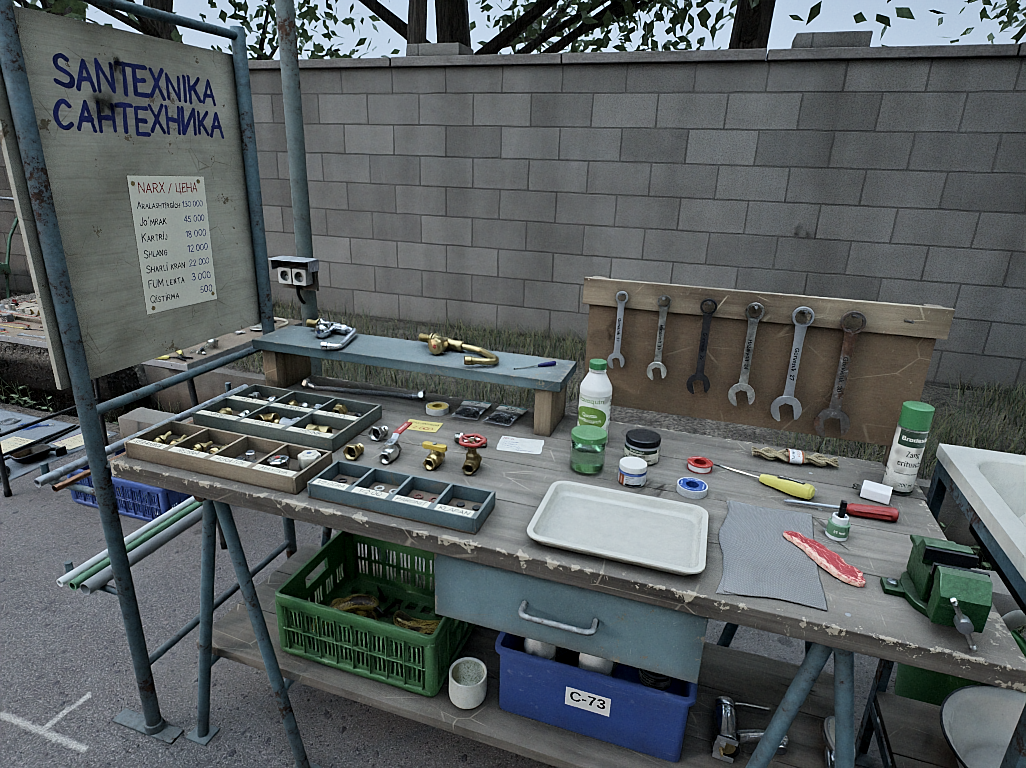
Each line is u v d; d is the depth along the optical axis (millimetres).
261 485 1163
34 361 3684
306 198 2227
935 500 1302
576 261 4199
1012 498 1217
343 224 4686
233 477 1180
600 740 1253
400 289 4700
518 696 1286
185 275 1472
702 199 3826
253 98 4604
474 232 4370
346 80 4329
